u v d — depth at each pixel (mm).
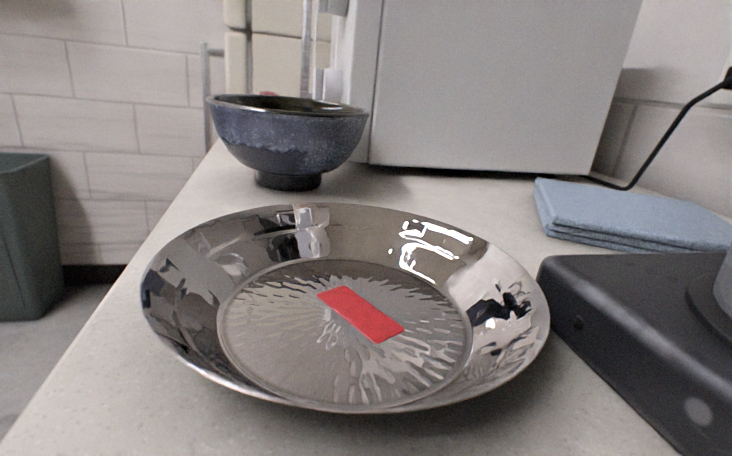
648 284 183
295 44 959
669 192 543
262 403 142
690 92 517
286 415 139
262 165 348
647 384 148
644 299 169
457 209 386
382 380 158
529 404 155
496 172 573
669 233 307
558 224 328
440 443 134
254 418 136
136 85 1522
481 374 148
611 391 167
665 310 162
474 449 134
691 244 300
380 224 267
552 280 198
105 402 136
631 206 375
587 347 176
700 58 505
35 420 127
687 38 521
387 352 174
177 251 189
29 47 1403
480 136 492
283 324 186
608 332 165
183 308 166
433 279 239
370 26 416
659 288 180
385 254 258
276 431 132
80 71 1464
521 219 377
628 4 470
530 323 165
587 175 583
